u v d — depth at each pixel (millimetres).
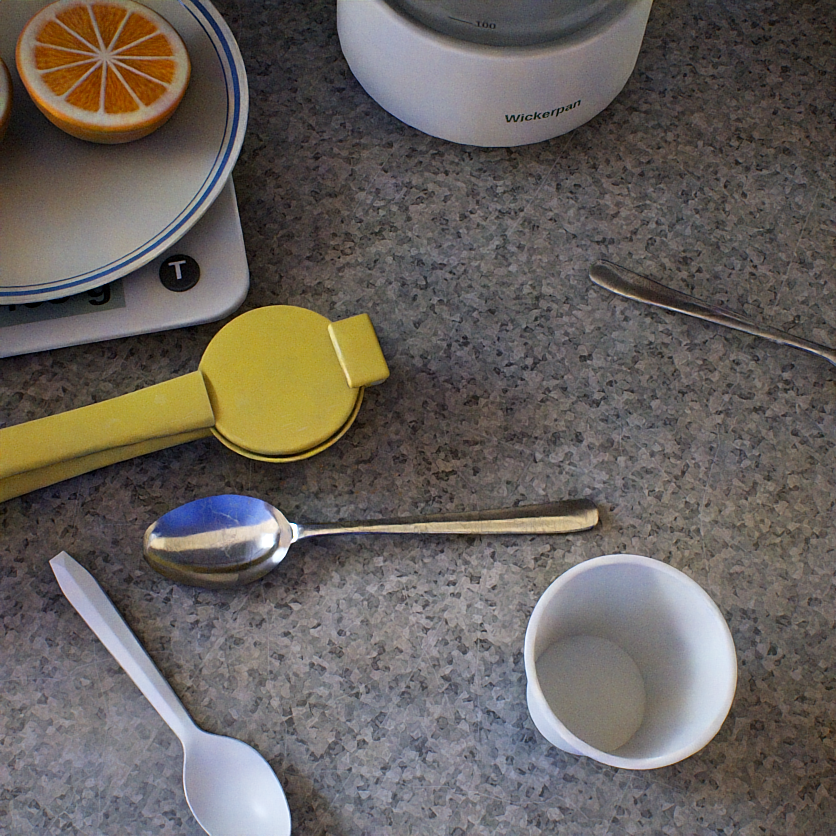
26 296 473
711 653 388
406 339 512
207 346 508
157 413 450
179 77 499
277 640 460
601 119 559
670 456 494
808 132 560
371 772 442
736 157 553
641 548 478
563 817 437
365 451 491
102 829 431
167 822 433
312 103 558
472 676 456
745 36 581
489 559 475
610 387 506
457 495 485
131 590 466
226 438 461
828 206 544
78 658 455
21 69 482
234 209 514
